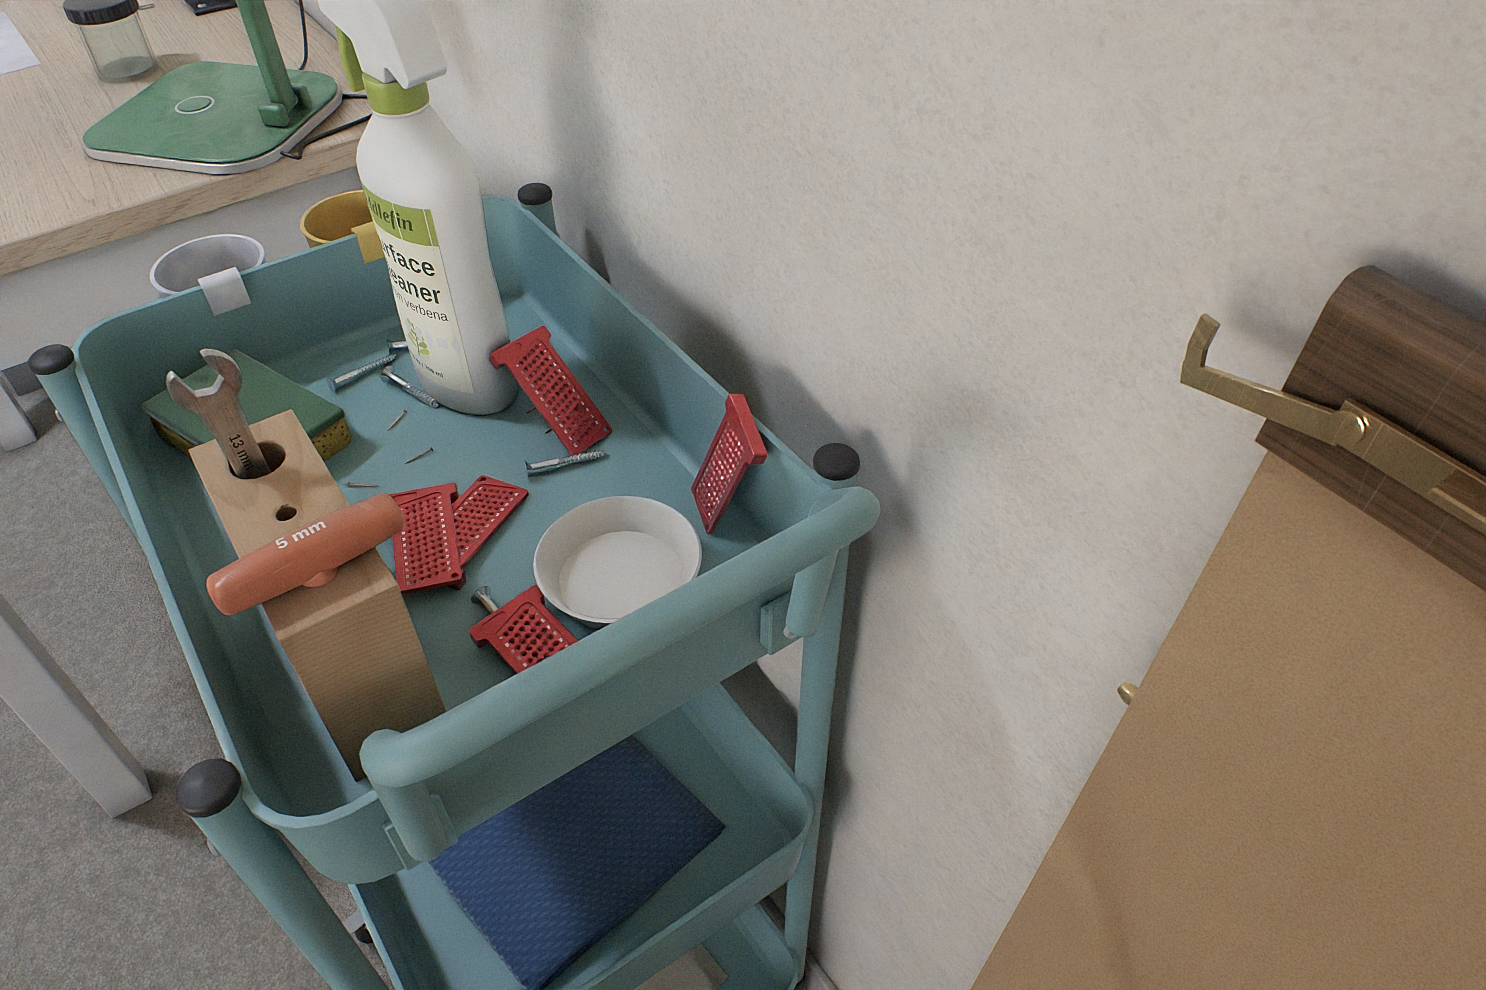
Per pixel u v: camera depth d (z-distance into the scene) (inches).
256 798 15.72
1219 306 13.10
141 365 25.59
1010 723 21.51
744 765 31.93
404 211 22.15
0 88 39.42
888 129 16.90
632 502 22.92
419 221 22.20
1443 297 10.75
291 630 15.98
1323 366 10.77
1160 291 13.77
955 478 19.48
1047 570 18.33
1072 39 13.23
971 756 23.49
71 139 36.26
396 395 26.81
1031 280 15.67
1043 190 14.72
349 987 20.60
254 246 27.67
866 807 29.99
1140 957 17.38
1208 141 12.25
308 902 18.20
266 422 19.43
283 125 35.22
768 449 21.62
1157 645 16.75
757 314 23.10
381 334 28.68
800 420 23.51
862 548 23.63
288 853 17.38
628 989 27.44
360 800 15.70
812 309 21.12
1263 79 11.37
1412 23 9.89
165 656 55.82
